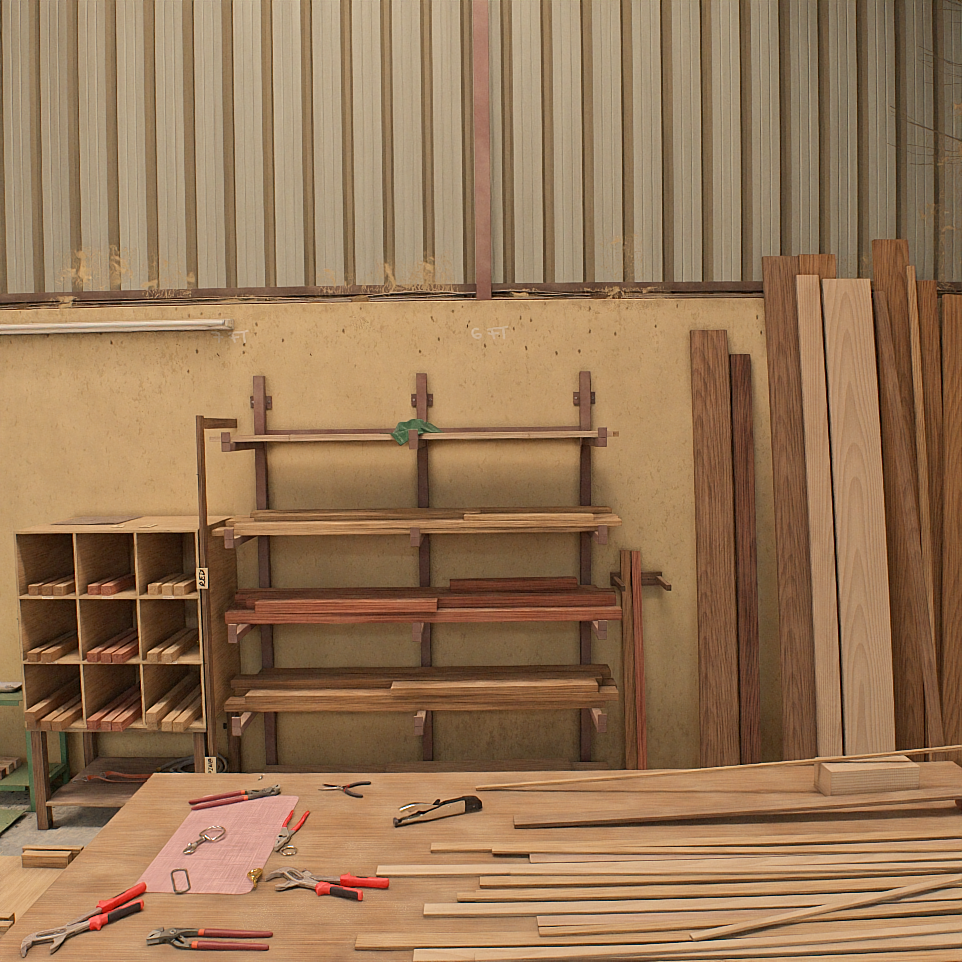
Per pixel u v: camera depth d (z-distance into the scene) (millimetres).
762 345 4046
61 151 4087
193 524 3733
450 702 3760
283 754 4192
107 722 3541
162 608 3835
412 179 4096
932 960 1494
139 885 1779
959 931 1575
